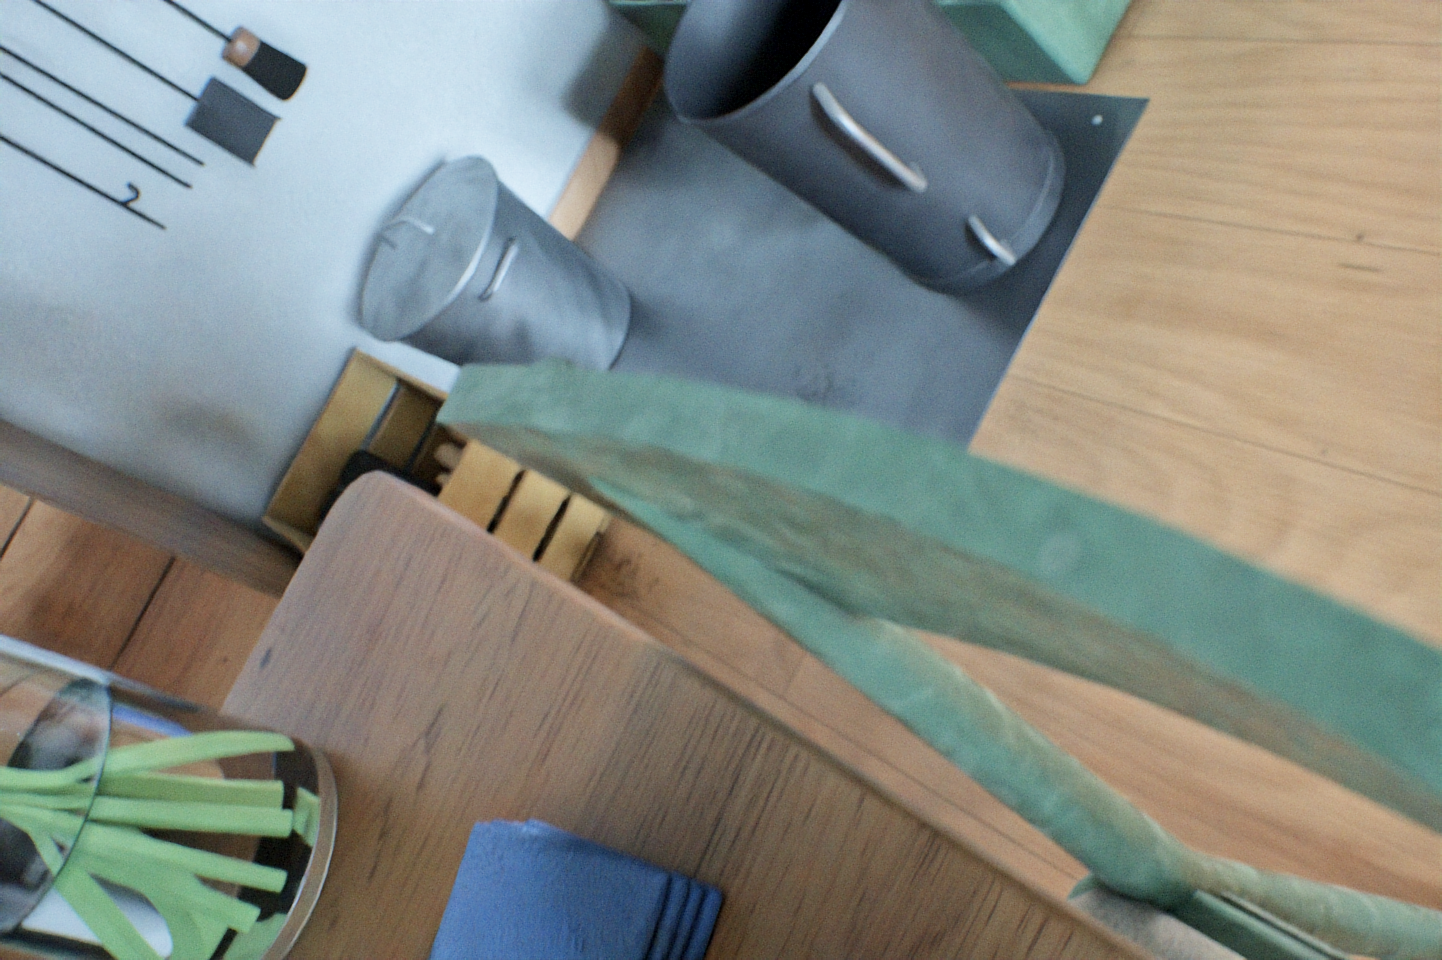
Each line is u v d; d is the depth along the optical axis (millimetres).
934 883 370
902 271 1593
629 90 2174
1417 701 206
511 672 531
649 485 412
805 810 409
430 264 1806
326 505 2011
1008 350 1481
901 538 311
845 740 1418
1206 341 1322
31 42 1733
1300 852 1076
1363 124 1303
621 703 482
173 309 1897
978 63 1431
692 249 1948
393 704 575
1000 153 1443
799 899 398
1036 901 349
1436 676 206
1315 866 1065
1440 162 1234
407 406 2063
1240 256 1335
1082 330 1427
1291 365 1251
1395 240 1232
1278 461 1222
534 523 1765
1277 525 1198
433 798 532
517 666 530
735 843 422
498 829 467
